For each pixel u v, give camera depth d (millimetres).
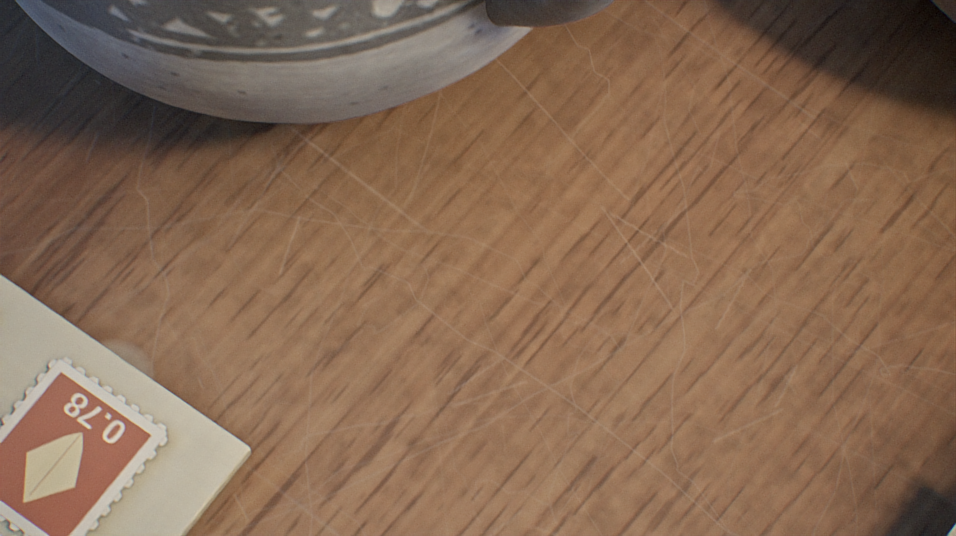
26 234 439
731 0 459
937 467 422
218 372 428
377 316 433
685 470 421
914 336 432
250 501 419
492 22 403
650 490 420
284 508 418
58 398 423
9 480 417
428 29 397
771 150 447
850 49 455
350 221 440
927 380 428
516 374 429
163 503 416
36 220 440
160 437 420
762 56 455
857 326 433
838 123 449
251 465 421
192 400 426
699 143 447
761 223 441
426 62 404
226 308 433
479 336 431
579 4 382
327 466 421
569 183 444
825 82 452
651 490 420
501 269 437
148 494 417
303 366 429
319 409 426
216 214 441
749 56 455
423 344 431
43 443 420
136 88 416
